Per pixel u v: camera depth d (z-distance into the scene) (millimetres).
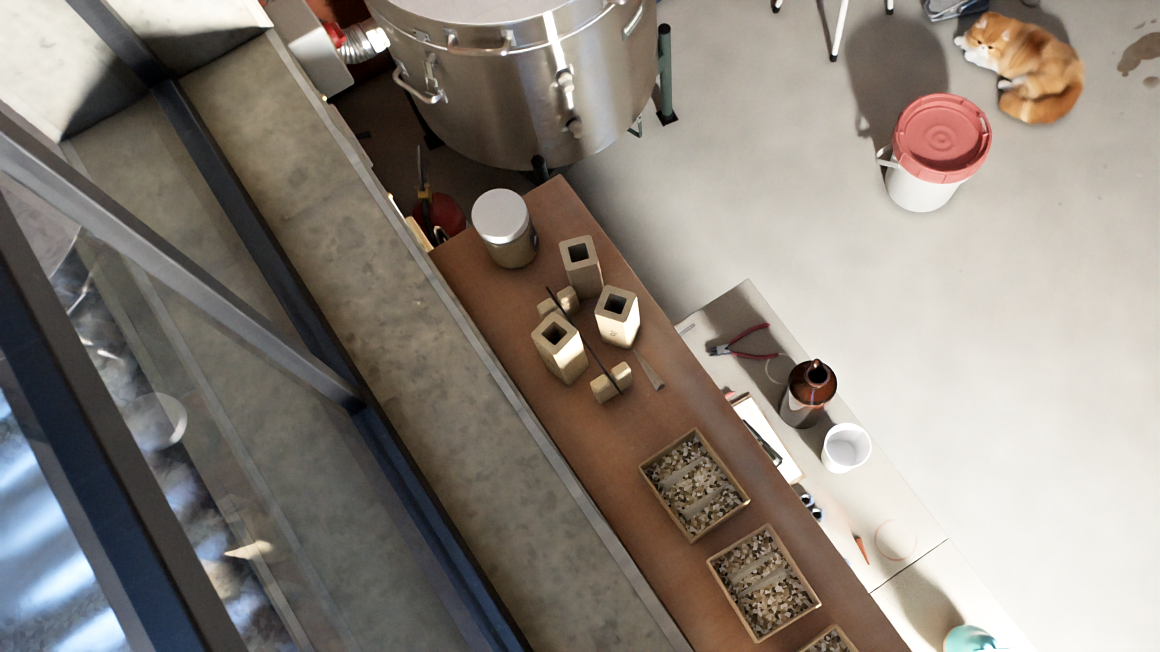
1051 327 2596
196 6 756
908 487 1614
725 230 2692
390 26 1946
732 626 853
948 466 2495
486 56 1854
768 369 1676
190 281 442
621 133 2394
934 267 2651
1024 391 2547
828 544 872
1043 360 2570
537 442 711
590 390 917
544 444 710
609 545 689
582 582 684
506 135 2217
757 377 1672
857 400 2548
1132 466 2486
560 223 966
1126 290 2622
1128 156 2736
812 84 2819
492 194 887
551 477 705
